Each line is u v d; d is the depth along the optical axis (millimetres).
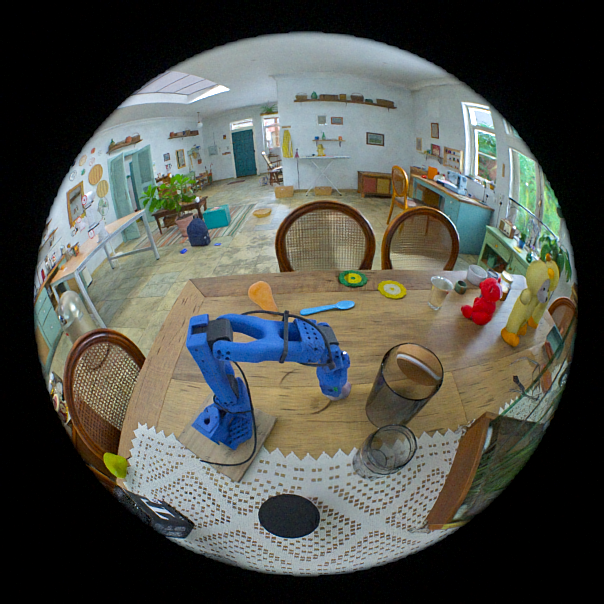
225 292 729
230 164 7442
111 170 2548
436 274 759
